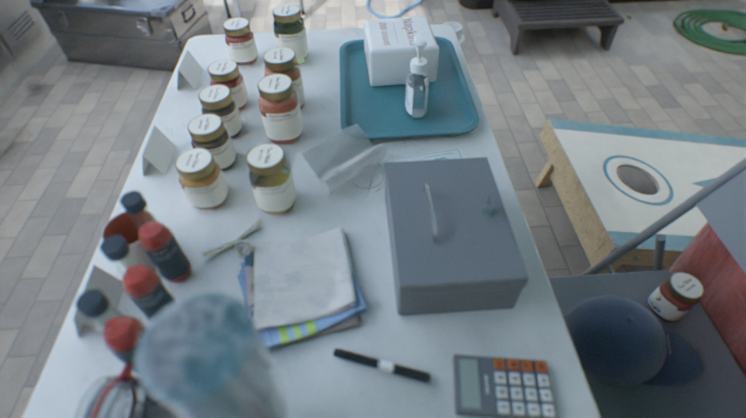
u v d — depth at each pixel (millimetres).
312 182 854
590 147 1591
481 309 661
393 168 750
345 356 611
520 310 666
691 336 931
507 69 2454
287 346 635
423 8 2968
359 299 662
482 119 974
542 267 717
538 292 686
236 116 918
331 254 722
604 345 839
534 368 596
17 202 1850
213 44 1216
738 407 836
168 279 691
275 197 757
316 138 941
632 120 2136
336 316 652
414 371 593
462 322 655
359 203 816
